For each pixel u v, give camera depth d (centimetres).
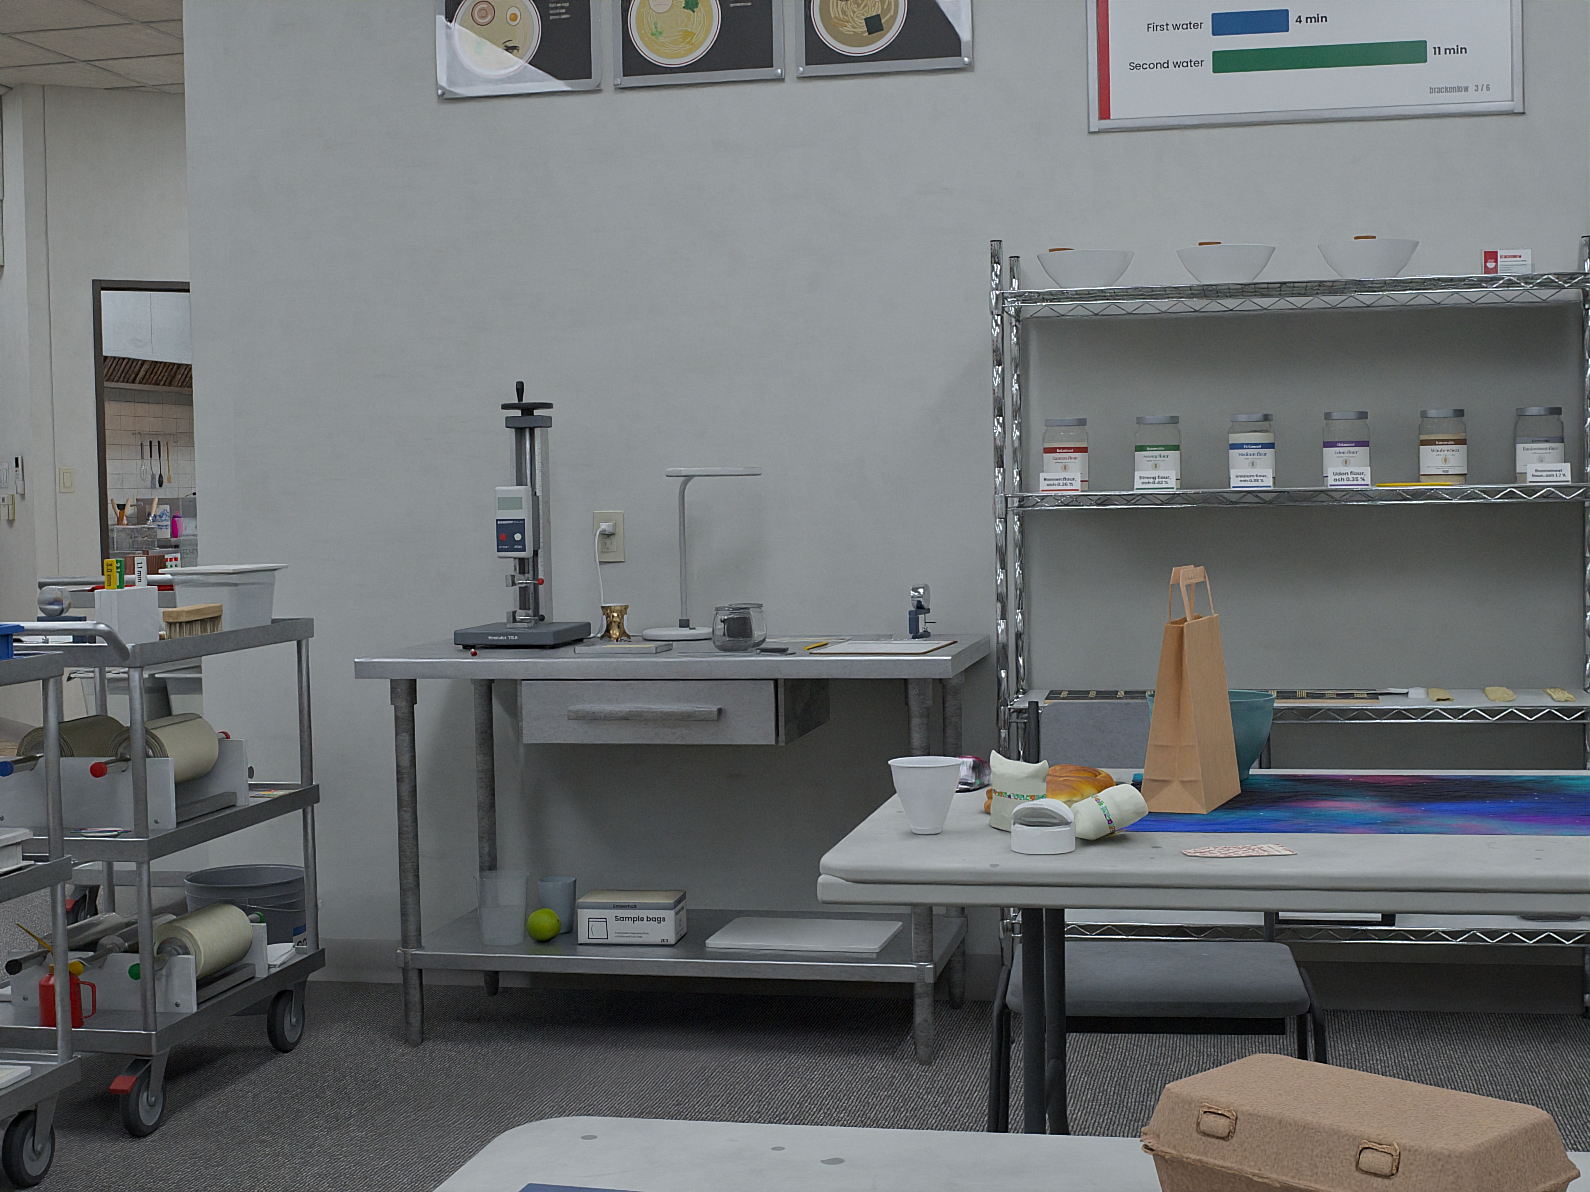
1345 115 451.3
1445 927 421.4
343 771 505.5
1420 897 213.0
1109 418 465.7
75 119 985.9
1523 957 454.2
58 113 982.0
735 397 482.0
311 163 499.1
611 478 488.7
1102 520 467.2
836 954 433.3
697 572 485.8
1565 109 443.5
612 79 483.7
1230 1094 111.8
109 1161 370.7
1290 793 265.8
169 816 400.1
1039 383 468.3
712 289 481.7
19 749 411.8
